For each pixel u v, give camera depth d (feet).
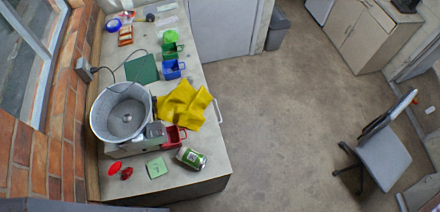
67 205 0.904
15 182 1.268
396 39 5.367
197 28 5.861
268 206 5.167
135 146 2.559
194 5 5.112
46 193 1.618
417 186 4.736
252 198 5.283
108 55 3.815
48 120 2.256
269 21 6.211
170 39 3.676
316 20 8.660
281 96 6.739
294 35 8.118
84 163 2.537
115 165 2.385
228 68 7.283
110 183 2.690
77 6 3.384
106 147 2.529
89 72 3.015
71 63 2.720
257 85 6.943
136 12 4.437
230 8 5.490
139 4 4.560
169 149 2.895
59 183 1.875
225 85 6.950
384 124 3.383
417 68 6.213
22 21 1.970
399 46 5.854
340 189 5.270
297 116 6.394
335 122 6.270
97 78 3.496
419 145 5.736
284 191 5.340
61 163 2.019
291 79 7.059
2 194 1.096
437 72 7.422
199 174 2.770
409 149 5.695
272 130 6.190
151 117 2.733
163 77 3.524
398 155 4.140
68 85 2.549
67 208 0.895
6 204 0.624
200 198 5.304
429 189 4.013
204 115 3.183
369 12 5.540
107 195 2.607
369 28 5.770
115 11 4.502
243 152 5.891
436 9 4.203
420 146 5.715
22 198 0.645
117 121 2.661
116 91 2.575
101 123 2.504
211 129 3.076
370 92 6.814
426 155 5.537
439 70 7.493
